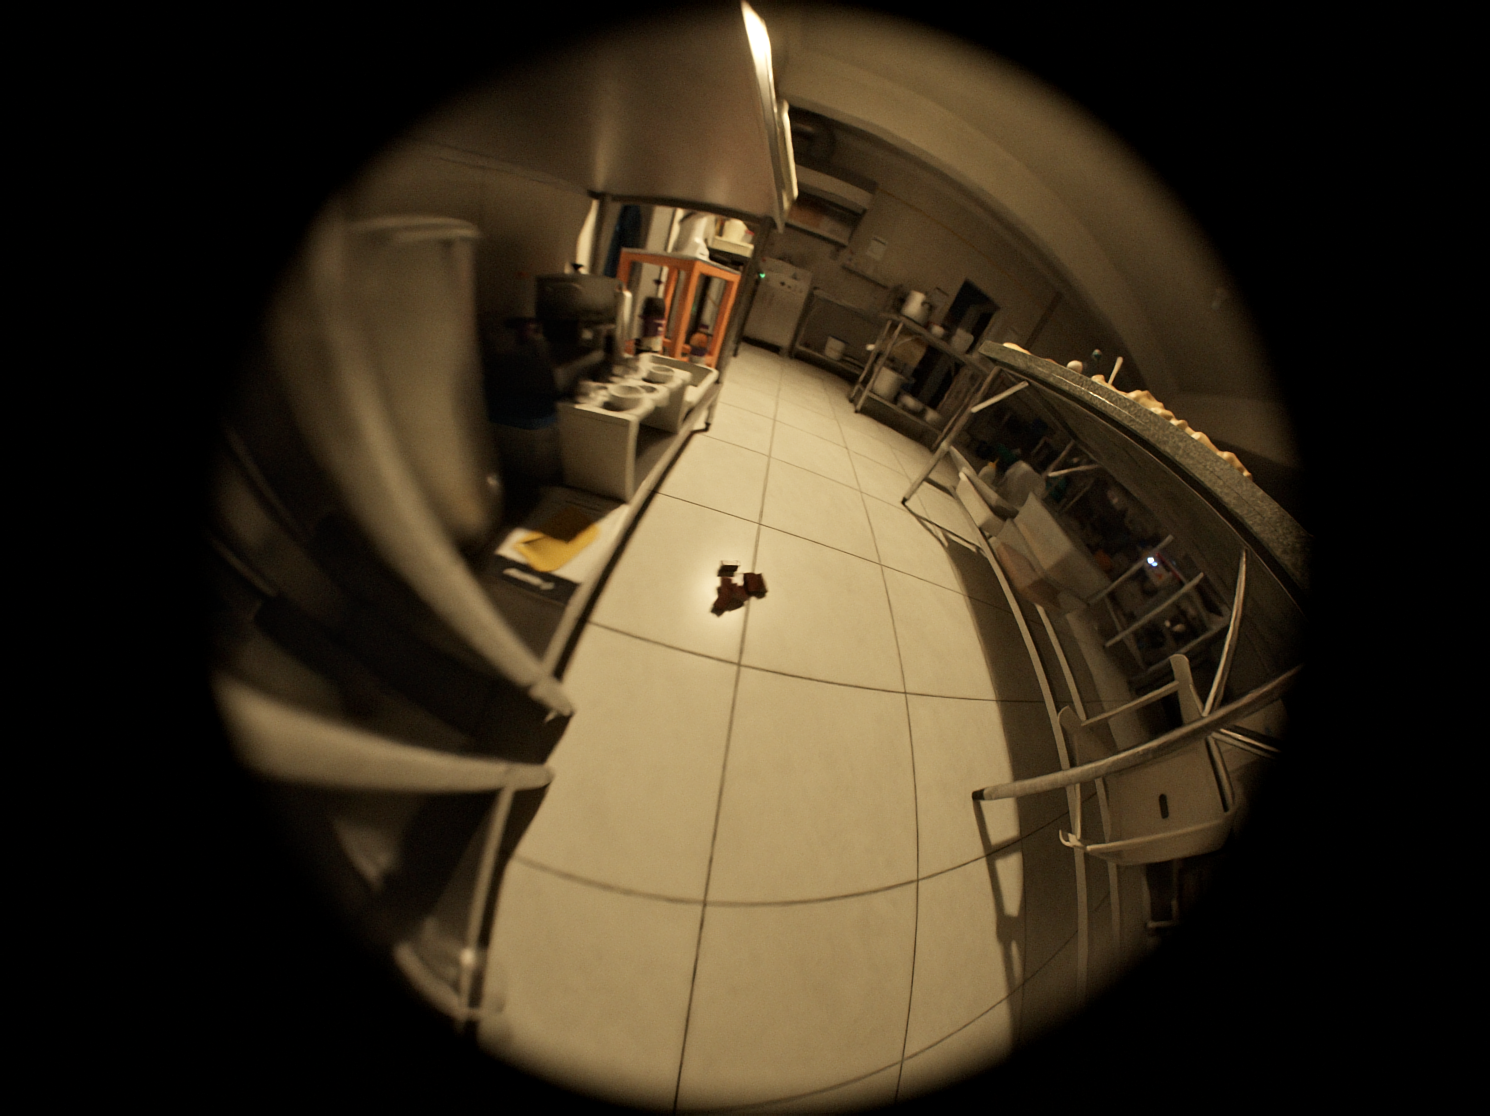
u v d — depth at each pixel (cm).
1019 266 188.8
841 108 71.4
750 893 30.5
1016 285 209.1
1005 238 169.1
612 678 48.2
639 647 53.9
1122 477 62.5
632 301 154.7
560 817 30.3
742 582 70.3
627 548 67.8
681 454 100.5
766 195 41.1
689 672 54.0
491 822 16.1
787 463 120.1
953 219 176.0
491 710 35.9
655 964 18.7
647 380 47.4
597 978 14.3
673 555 71.0
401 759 7.8
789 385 213.7
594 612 55.0
